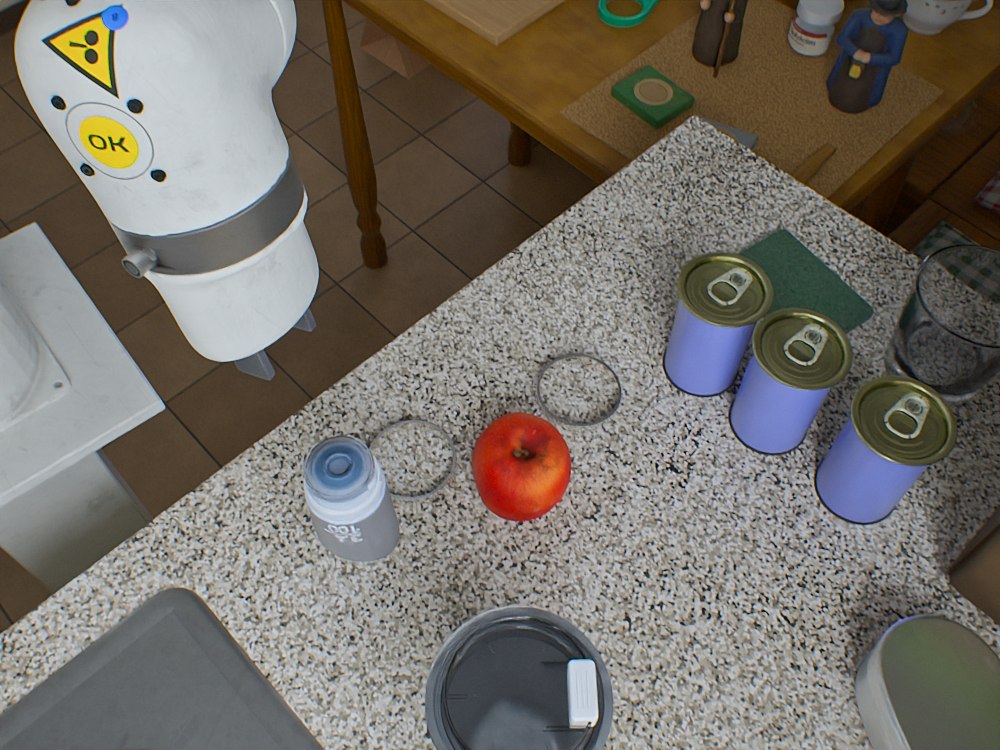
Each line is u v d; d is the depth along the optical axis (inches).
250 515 24.48
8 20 90.20
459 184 79.88
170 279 14.73
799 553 23.87
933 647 20.71
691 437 25.71
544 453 23.11
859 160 40.56
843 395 26.44
